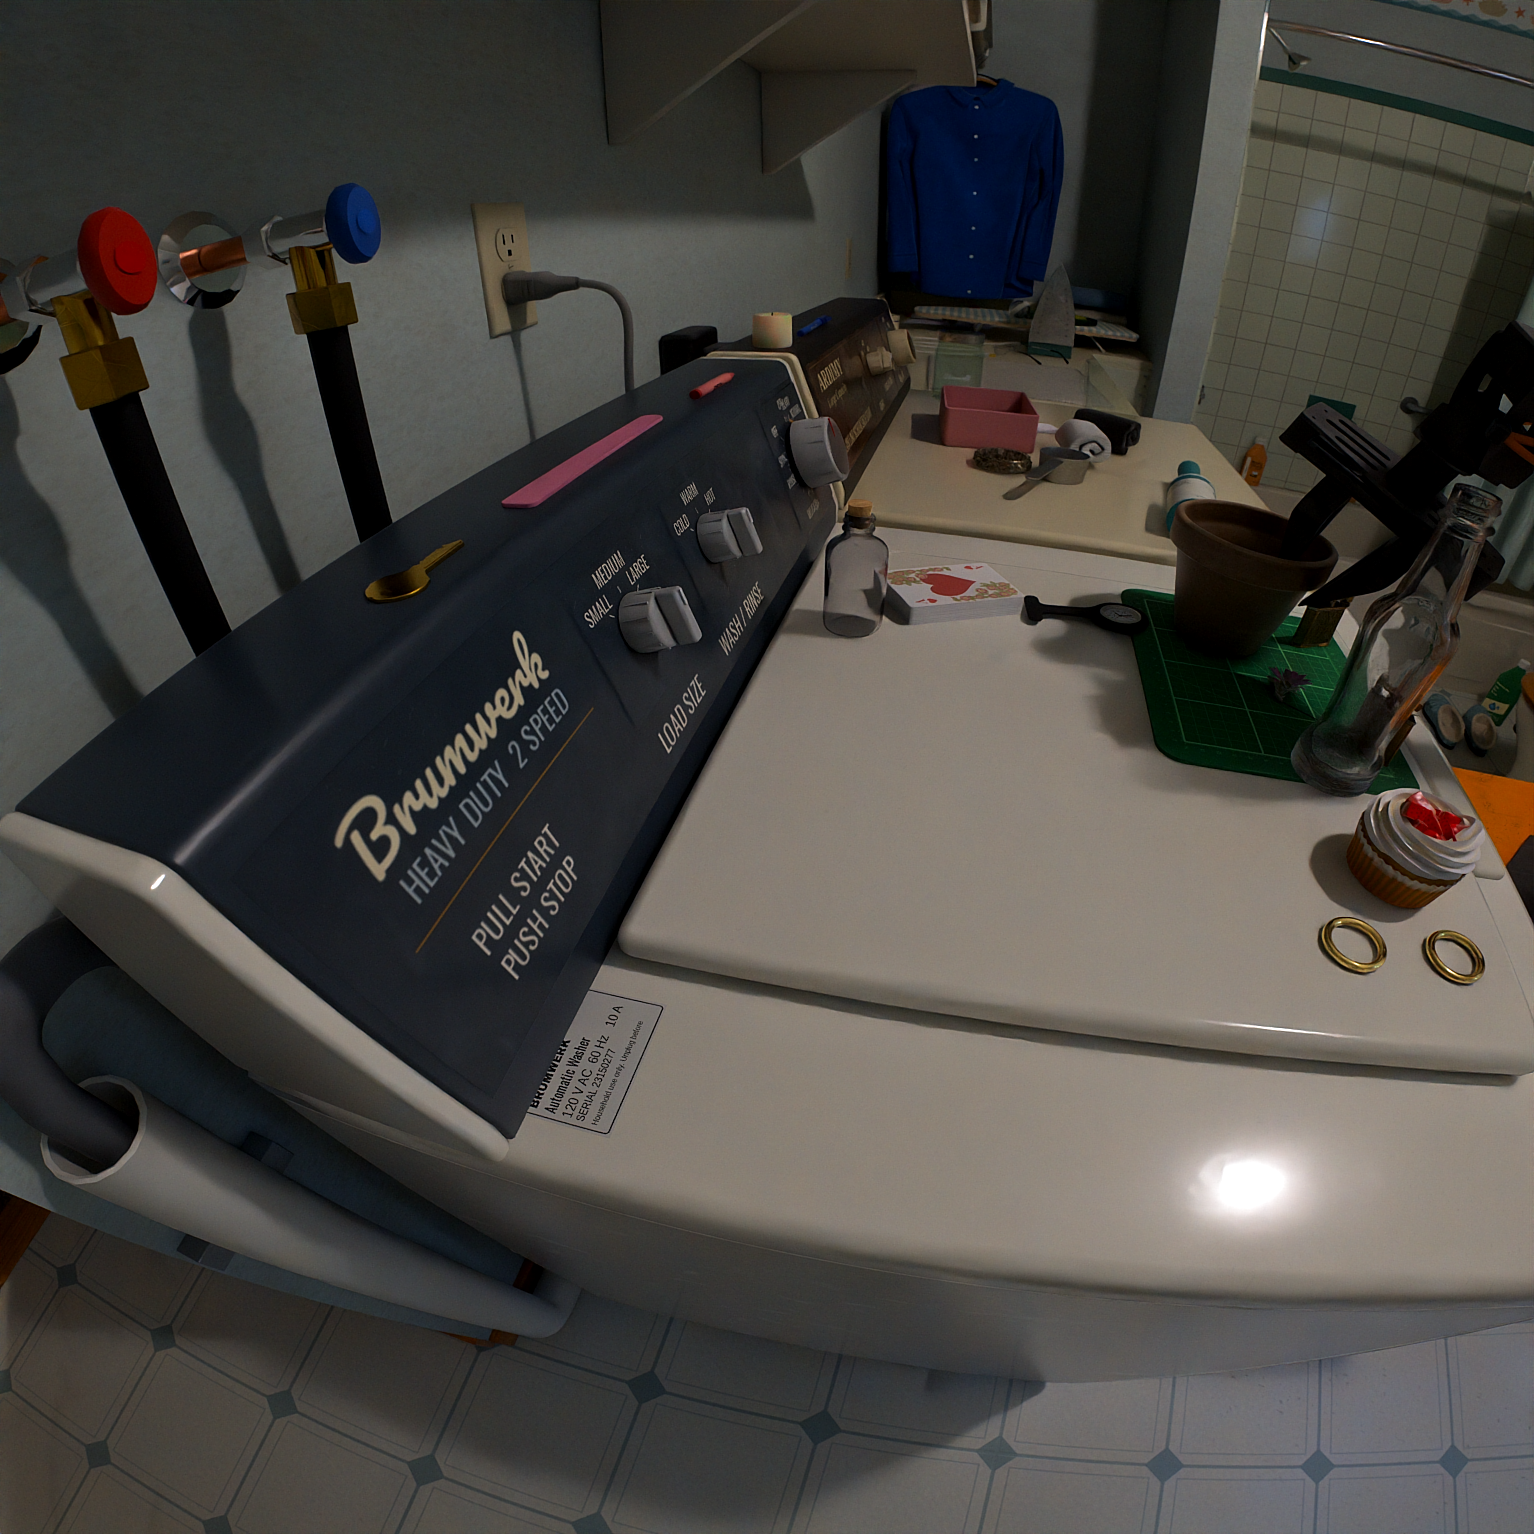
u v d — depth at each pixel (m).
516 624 0.299
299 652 0.241
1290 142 1.577
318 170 0.305
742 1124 0.284
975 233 1.880
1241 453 2.401
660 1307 0.757
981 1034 0.313
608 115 0.532
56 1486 0.583
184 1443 0.678
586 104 0.502
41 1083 0.224
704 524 0.443
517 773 0.295
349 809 0.222
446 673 0.263
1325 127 1.502
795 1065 0.305
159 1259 0.895
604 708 0.352
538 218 0.508
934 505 0.778
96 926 0.200
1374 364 2.002
